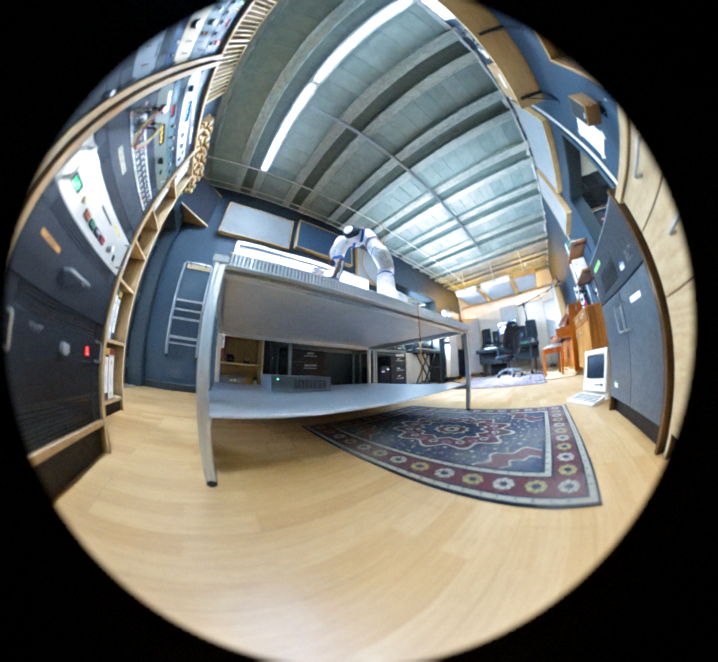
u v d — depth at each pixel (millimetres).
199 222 2025
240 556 141
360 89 1100
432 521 267
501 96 672
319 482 489
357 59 699
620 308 238
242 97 976
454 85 817
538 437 492
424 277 5467
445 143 1674
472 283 5943
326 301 862
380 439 902
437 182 2421
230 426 939
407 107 1283
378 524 287
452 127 1421
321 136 1766
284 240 2827
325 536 247
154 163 298
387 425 1165
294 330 1466
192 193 1726
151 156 257
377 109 1364
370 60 705
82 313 179
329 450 773
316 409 677
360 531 266
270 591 80
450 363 4901
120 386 589
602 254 324
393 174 2393
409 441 837
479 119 1162
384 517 312
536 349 3511
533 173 1589
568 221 1246
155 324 1609
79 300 161
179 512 186
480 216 2951
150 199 398
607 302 371
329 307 943
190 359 1839
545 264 3881
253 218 2547
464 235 3635
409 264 5081
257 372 2275
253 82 818
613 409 282
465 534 193
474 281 5782
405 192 2733
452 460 558
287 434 960
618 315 278
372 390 1402
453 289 6545
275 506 335
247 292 736
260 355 2206
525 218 2561
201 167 1455
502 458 458
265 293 756
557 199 1218
